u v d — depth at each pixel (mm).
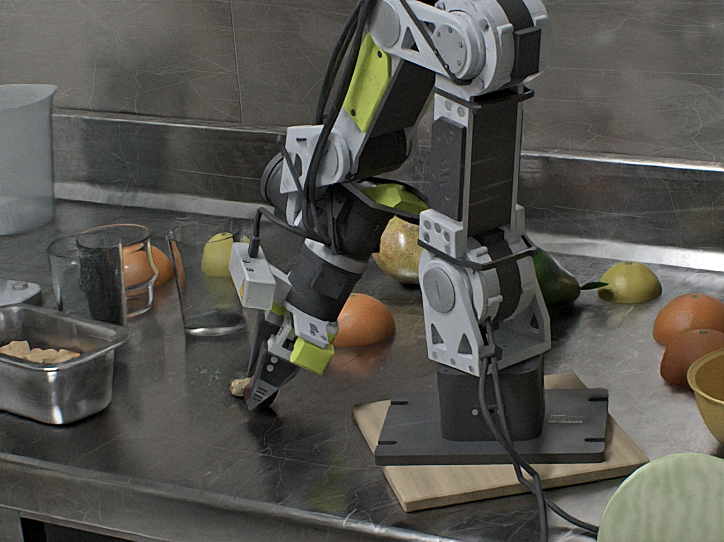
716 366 1622
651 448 1601
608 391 1717
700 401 1562
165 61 2292
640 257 2025
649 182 2004
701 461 1439
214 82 2267
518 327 1620
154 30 2286
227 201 2282
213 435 1692
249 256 1708
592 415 1620
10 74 2418
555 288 1874
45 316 1816
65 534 1790
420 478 1554
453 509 1524
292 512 1545
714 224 1982
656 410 1671
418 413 1651
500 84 1479
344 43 1583
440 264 1561
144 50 2302
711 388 1617
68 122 2366
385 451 1585
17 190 2473
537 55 1482
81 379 1721
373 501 1548
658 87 1990
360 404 1701
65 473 1653
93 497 1643
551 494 1536
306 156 1661
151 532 1622
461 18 1474
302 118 2220
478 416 1580
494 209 1561
